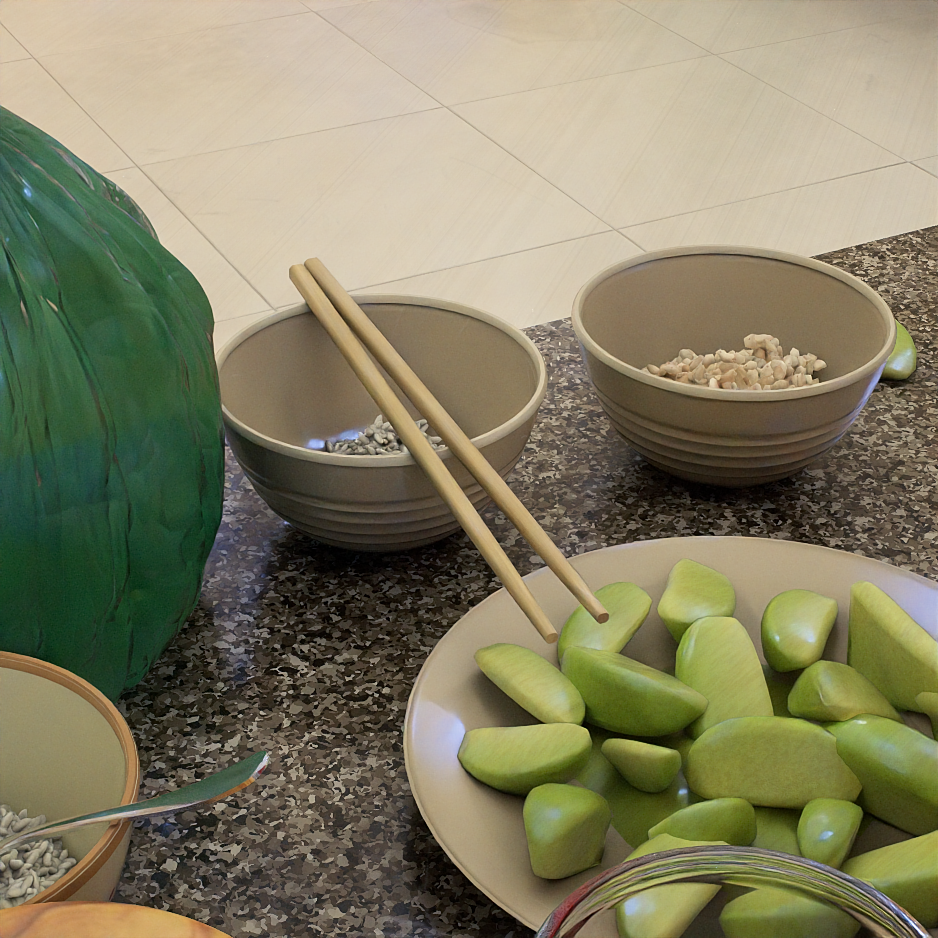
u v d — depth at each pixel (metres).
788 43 3.249
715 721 0.562
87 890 0.455
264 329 0.692
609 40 3.259
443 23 3.328
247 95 3.041
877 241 0.887
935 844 0.514
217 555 0.672
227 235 2.606
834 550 0.636
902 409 0.758
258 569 0.665
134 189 2.734
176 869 0.541
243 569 0.665
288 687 0.610
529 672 0.575
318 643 0.629
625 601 0.604
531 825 0.505
